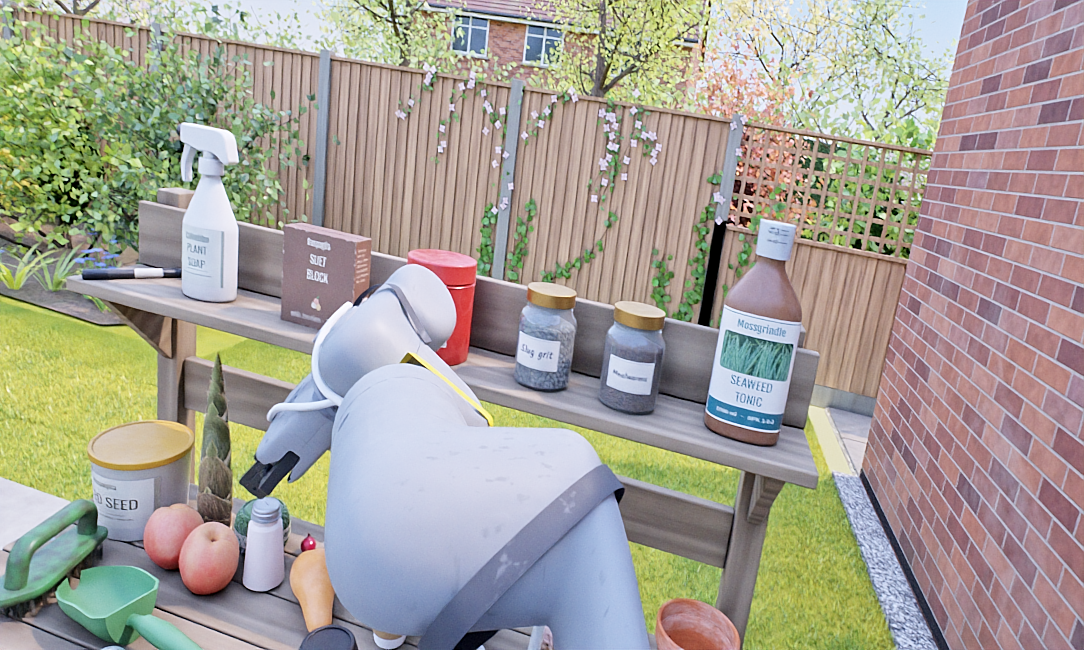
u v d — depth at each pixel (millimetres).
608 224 5376
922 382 3235
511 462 303
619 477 986
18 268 4737
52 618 833
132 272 1004
